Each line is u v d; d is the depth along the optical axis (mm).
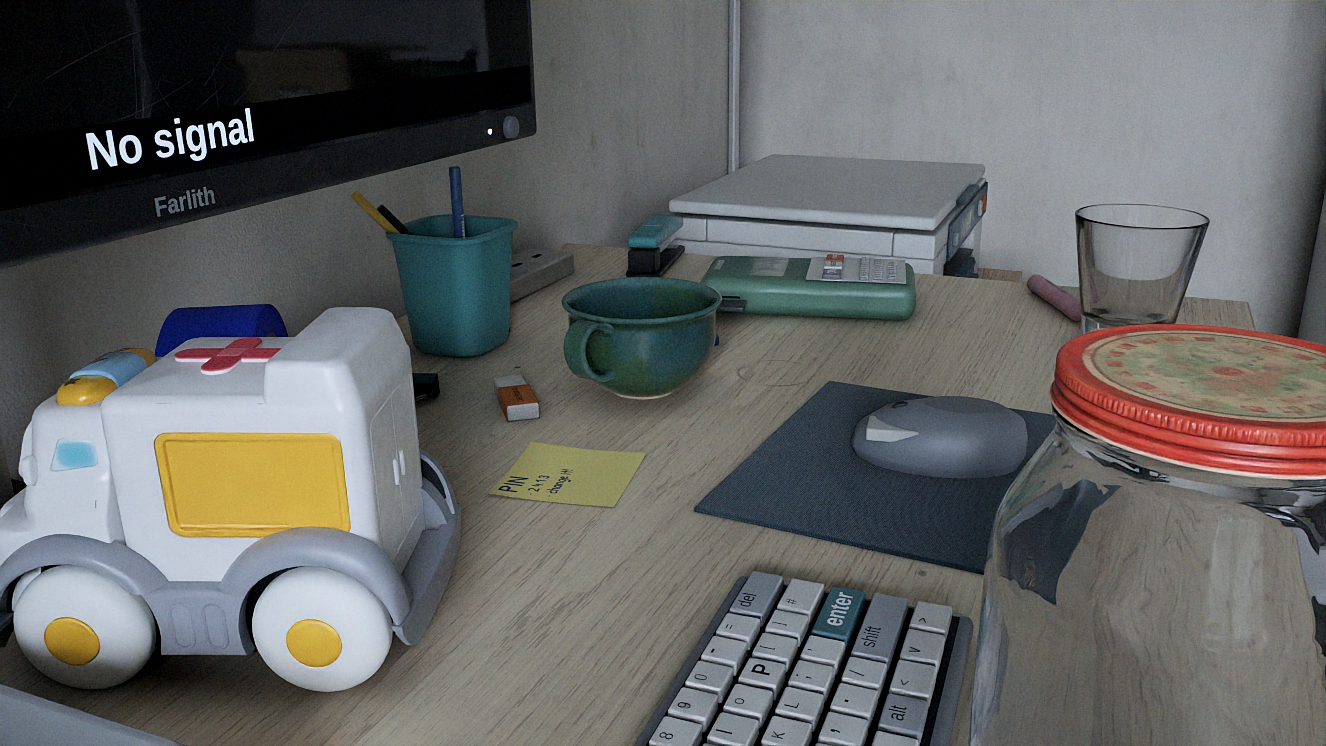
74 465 444
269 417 427
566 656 482
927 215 1249
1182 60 1527
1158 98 1553
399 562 482
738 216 1329
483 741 428
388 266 995
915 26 1652
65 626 443
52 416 438
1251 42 1488
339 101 481
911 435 644
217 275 808
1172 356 302
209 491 440
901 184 1442
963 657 457
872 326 937
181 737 433
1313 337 1434
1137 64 1550
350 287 949
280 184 455
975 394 780
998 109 1642
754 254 1332
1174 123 1555
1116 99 1575
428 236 832
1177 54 1527
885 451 652
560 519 606
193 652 455
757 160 1815
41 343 682
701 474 659
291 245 876
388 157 519
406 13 518
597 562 560
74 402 442
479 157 1111
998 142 1657
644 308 830
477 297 848
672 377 752
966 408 650
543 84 1212
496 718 442
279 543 436
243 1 424
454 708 448
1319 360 297
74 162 365
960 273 1412
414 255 842
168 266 765
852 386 790
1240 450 254
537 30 1186
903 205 1307
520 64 617
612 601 524
